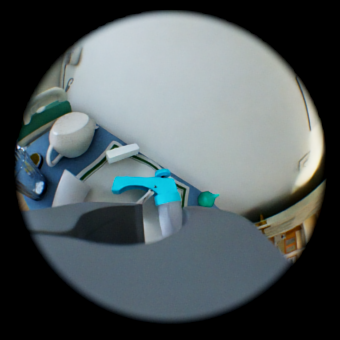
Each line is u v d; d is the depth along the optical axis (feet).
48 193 0.222
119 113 0.770
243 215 1.623
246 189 1.028
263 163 0.691
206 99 0.533
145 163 0.865
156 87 0.548
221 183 1.083
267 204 1.131
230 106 0.504
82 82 0.467
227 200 1.314
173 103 0.622
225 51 0.203
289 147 0.415
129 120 0.811
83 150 0.493
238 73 0.298
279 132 0.413
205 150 0.842
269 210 1.265
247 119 0.512
